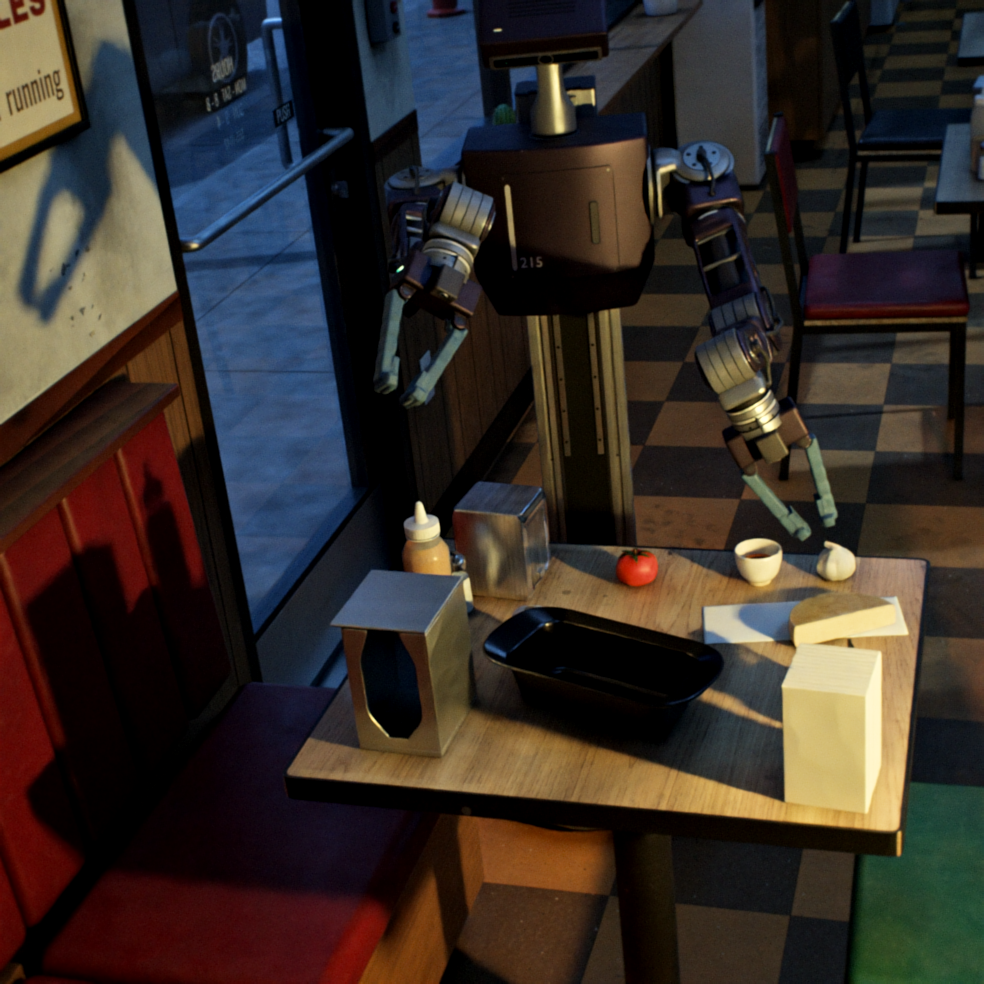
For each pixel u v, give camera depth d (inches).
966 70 316.11
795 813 68.34
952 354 169.58
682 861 112.28
